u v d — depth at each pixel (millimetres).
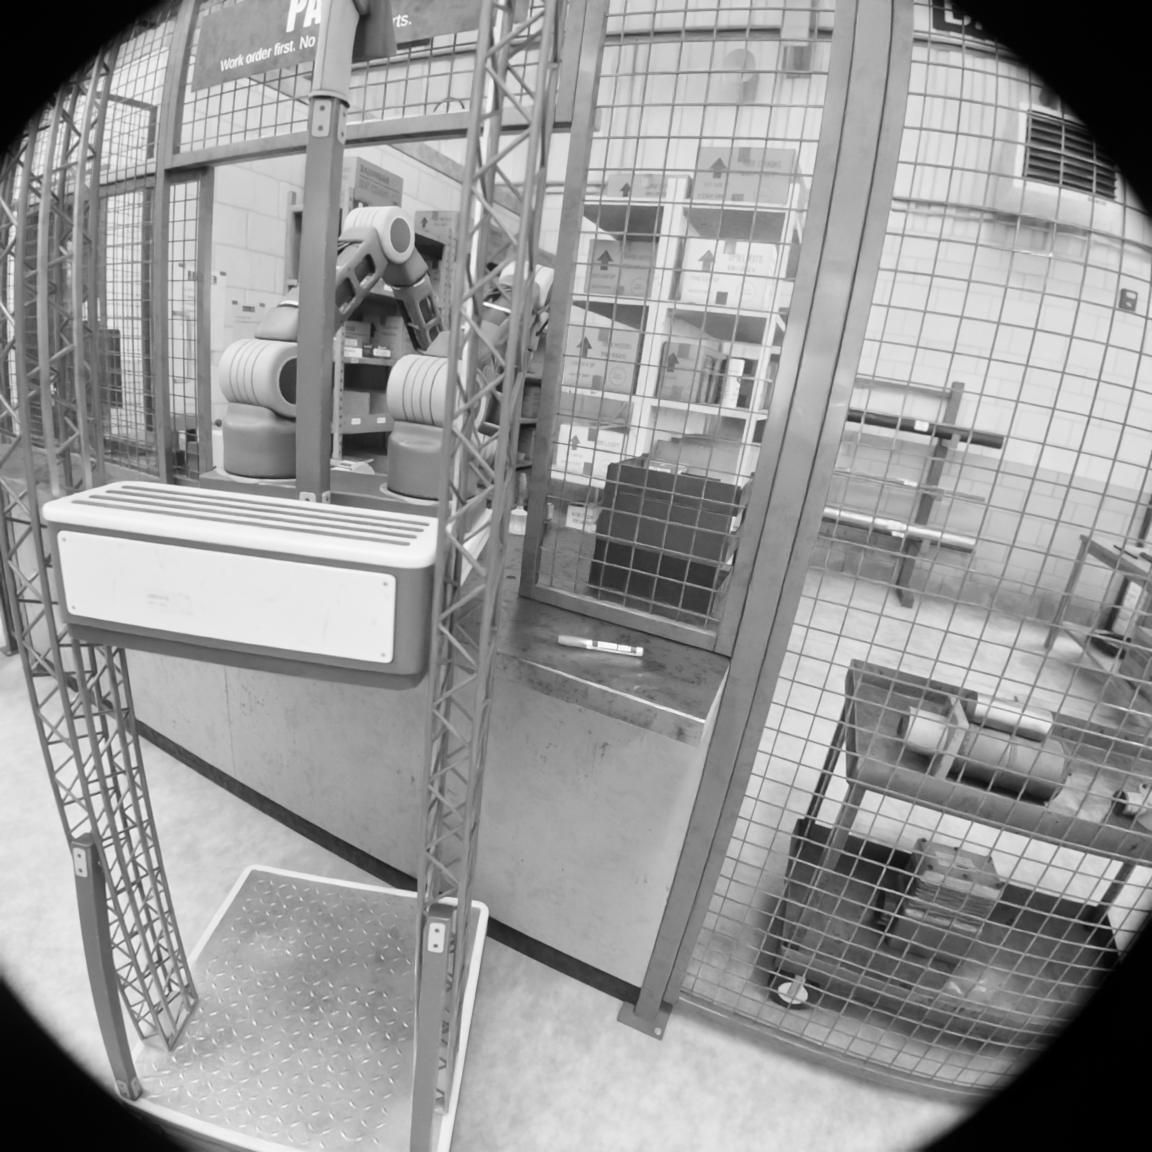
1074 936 1355
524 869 1333
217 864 1553
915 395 4591
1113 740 800
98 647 778
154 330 1444
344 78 650
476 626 1015
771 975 1357
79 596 615
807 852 1651
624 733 1135
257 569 595
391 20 665
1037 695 3225
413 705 1350
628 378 2627
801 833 1663
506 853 1344
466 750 1316
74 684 2154
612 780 1173
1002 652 3824
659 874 1181
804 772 2322
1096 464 4136
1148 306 658
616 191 2766
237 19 1111
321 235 702
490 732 1274
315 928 1234
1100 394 4012
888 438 4756
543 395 1046
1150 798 1028
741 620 984
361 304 3827
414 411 873
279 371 858
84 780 712
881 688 1515
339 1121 869
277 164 2986
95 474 1676
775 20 4253
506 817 1315
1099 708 3130
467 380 625
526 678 924
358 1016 1062
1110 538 4202
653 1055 1218
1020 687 3309
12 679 2164
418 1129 777
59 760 1805
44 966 1139
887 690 1509
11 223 531
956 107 3913
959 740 1105
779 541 927
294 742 1573
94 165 580
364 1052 996
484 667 630
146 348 2615
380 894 1350
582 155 916
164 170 1311
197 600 609
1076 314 706
